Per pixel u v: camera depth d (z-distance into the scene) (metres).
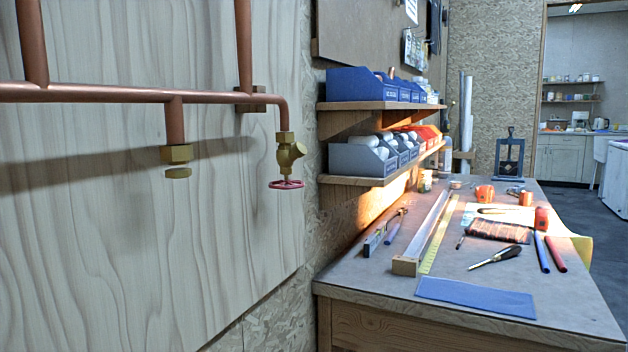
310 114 0.826
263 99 0.519
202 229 0.509
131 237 0.406
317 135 0.866
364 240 1.144
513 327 0.697
